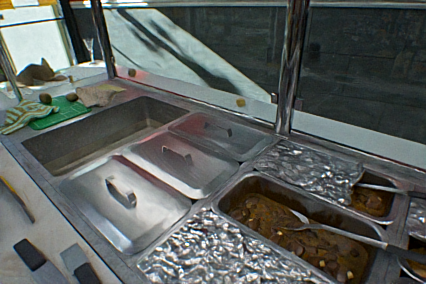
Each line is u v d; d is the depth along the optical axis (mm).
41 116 933
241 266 410
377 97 1787
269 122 812
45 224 505
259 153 699
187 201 543
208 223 489
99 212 520
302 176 600
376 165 634
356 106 1887
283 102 719
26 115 901
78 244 463
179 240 460
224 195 560
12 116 915
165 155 693
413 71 1609
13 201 565
